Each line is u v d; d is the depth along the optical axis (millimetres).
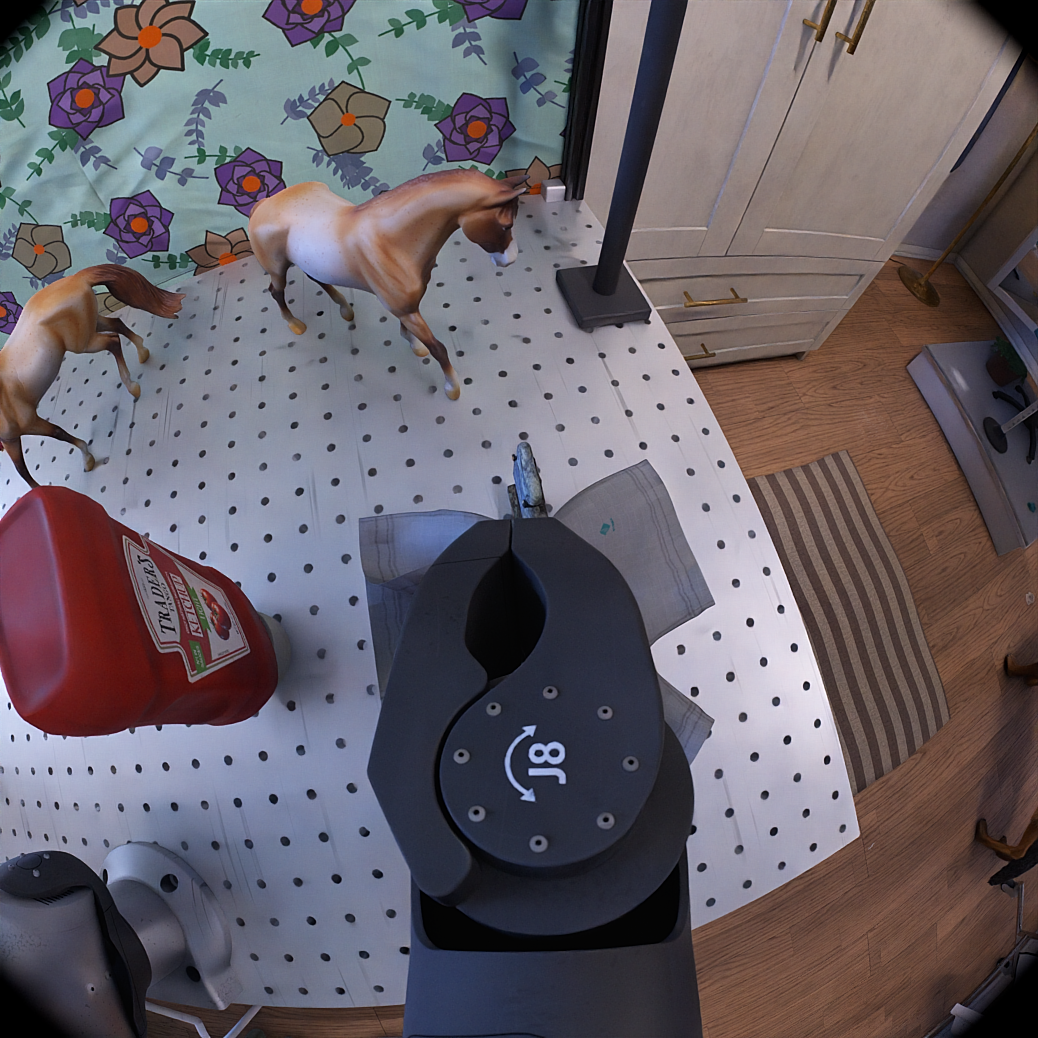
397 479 286
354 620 254
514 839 71
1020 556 1101
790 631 256
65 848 180
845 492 1155
